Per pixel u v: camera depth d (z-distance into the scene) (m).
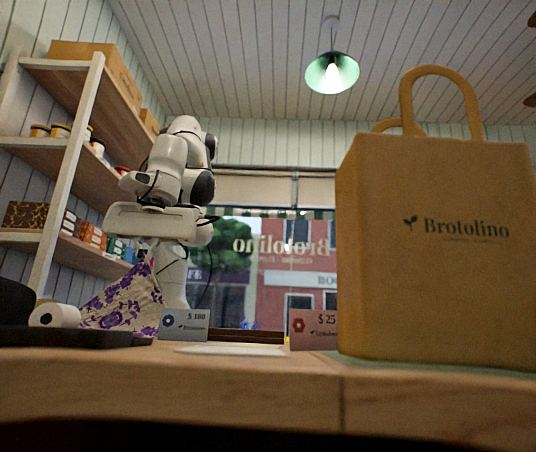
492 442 0.212
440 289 0.339
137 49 2.257
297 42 2.141
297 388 0.223
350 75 1.924
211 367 0.229
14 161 1.292
